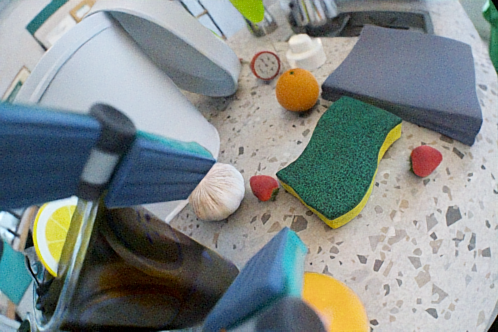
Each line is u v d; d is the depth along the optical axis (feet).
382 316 0.266
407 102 0.433
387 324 0.247
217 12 7.390
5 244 0.760
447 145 0.355
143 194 0.202
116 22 0.505
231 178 0.592
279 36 1.321
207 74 1.174
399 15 0.820
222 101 1.131
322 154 0.499
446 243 0.257
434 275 0.241
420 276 0.263
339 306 0.195
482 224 0.202
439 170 0.347
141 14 0.475
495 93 0.251
